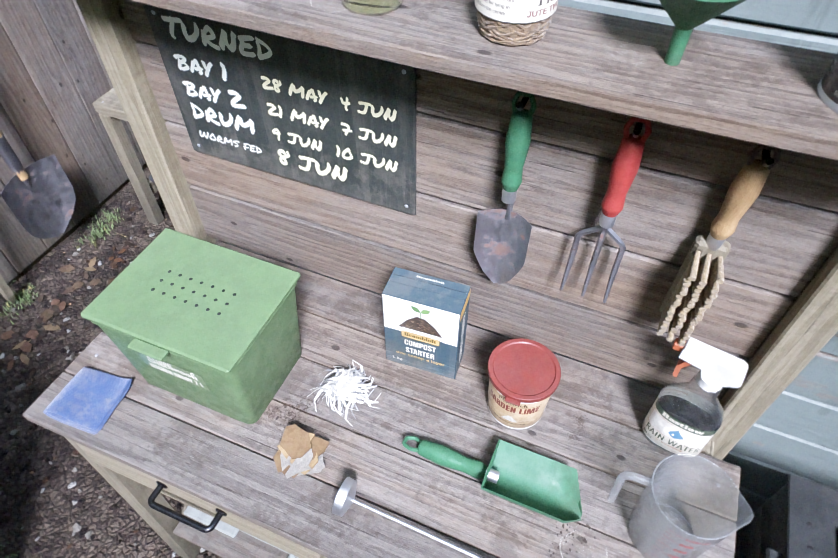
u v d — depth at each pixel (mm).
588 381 1074
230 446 995
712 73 578
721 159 699
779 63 588
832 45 691
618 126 720
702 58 595
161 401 1049
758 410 932
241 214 1159
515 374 951
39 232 2202
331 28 635
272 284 943
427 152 865
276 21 649
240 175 1074
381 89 810
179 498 1072
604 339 999
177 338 877
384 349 1118
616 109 567
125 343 941
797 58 594
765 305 821
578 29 633
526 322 1048
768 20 697
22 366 2061
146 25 908
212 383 920
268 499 938
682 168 726
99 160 2467
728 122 535
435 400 1049
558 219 857
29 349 2096
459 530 908
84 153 2391
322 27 636
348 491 890
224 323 894
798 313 778
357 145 900
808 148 524
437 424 1020
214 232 1243
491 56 599
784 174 683
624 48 608
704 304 769
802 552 985
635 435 1008
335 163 946
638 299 905
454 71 606
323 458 981
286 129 936
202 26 857
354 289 1211
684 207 763
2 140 1974
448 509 928
